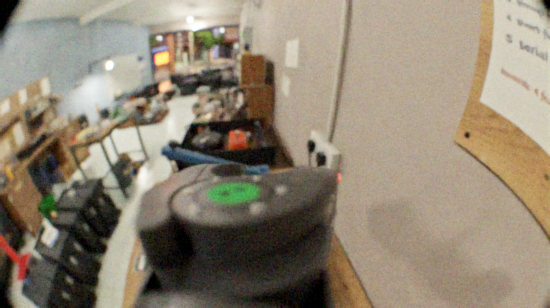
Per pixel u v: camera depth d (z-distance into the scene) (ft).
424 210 0.931
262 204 0.172
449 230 0.728
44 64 3.263
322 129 2.302
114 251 3.760
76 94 7.322
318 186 0.223
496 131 0.426
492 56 0.342
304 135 2.939
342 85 1.727
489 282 0.370
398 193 1.168
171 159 1.949
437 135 0.814
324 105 2.168
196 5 13.409
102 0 4.761
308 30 2.235
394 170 1.200
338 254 1.877
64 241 2.059
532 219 0.216
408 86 0.963
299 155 3.274
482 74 0.434
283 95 3.881
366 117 1.453
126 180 5.985
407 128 1.040
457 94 0.632
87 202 3.470
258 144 4.306
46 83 3.939
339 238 2.070
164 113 12.626
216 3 13.844
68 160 5.661
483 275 0.427
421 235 0.939
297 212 0.167
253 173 2.339
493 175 0.473
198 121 5.473
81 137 4.149
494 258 0.392
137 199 5.711
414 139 0.993
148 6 9.789
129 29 12.810
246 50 4.494
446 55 0.625
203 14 18.001
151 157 8.110
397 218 1.175
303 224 0.177
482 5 0.252
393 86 1.094
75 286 1.842
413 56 0.855
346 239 1.912
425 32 0.700
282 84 3.845
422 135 0.925
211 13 18.016
